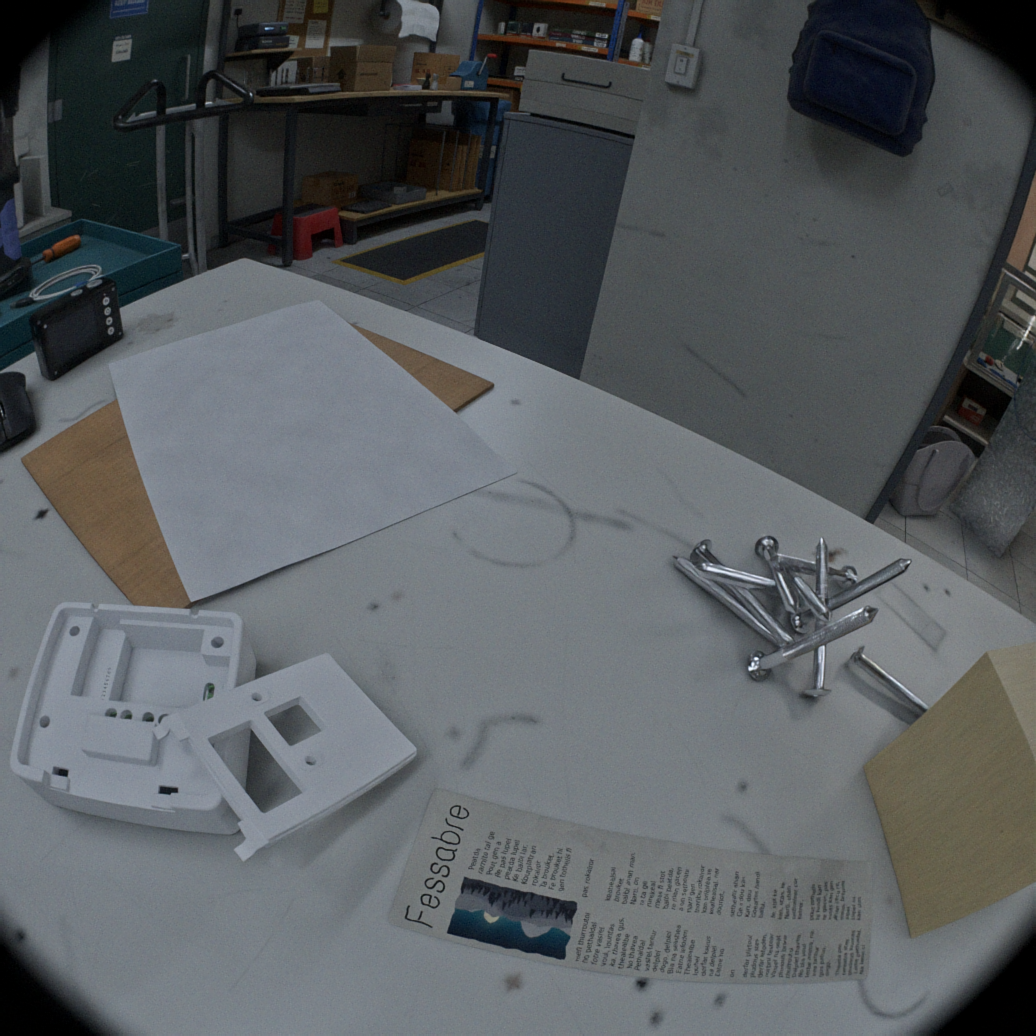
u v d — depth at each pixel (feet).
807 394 4.724
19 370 1.296
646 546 1.138
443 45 10.806
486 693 0.855
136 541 0.928
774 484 1.365
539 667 0.903
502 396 1.455
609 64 4.293
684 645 0.971
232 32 6.608
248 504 1.041
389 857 0.648
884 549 1.252
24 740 0.535
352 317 1.682
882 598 1.124
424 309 7.873
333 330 1.578
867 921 0.603
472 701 0.842
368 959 0.540
